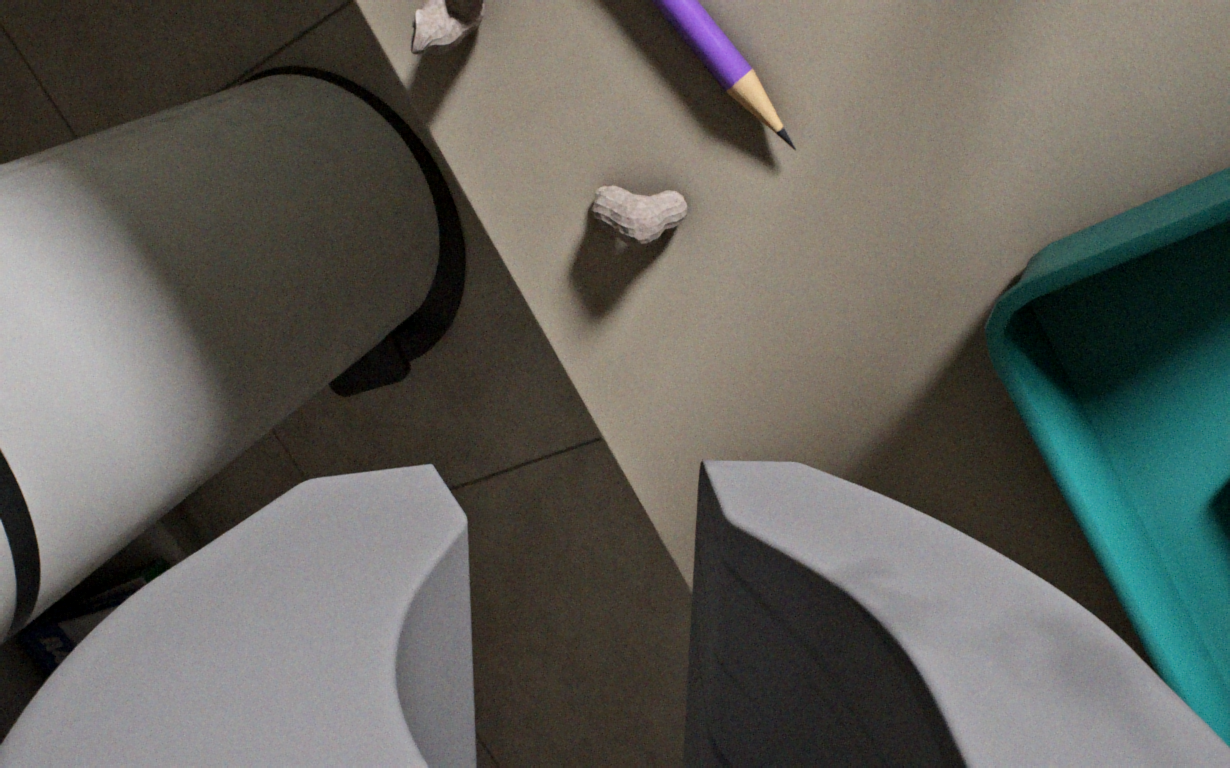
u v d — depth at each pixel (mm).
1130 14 282
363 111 1184
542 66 345
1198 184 287
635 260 366
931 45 302
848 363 357
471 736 103
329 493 108
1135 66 287
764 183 338
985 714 64
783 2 310
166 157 954
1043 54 293
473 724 104
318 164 1075
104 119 1367
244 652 70
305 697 65
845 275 343
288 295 988
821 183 331
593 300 380
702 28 312
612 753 1598
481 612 1553
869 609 77
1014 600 78
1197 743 62
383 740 61
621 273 371
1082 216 309
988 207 317
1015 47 295
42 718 63
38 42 1346
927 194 322
